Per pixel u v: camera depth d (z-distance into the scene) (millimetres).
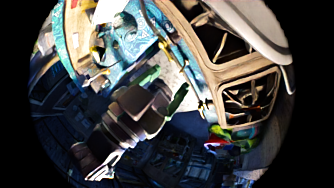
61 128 778
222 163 934
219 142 364
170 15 130
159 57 481
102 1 117
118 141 68
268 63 63
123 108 76
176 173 1894
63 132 771
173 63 465
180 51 285
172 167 2377
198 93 365
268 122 109
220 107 208
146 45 342
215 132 422
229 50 170
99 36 303
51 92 421
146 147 3080
